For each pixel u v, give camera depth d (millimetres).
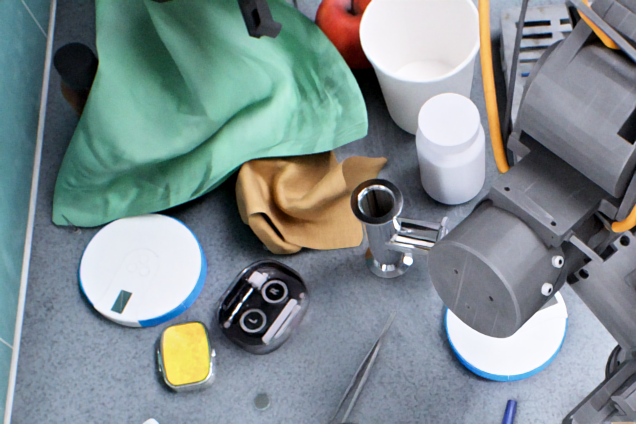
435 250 510
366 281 844
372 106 899
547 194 504
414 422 804
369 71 910
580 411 547
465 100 792
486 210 511
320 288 842
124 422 803
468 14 824
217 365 819
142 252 836
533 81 475
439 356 823
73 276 844
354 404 809
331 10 860
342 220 853
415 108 840
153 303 821
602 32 466
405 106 841
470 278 506
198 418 805
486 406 809
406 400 810
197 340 810
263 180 828
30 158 867
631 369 561
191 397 810
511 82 528
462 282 513
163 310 819
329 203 835
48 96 900
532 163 513
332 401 810
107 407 807
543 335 813
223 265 848
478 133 794
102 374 816
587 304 560
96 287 825
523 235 499
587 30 466
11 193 829
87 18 926
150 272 830
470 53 799
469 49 855
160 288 825
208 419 804
